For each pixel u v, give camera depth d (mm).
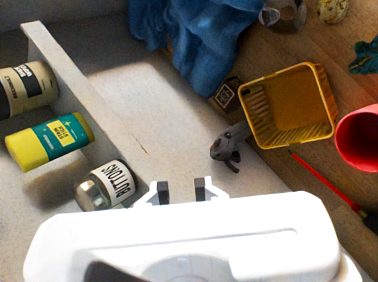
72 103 550
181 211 227
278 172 770
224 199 248
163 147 687
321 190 711
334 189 672
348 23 547
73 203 535
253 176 746
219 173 709
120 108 701
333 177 679
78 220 225
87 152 581
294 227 205
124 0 884
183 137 727
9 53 662
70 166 572
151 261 176
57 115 608
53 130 503
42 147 481
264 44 669
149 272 178
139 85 768
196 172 684
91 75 723
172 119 746
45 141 488
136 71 792
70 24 796
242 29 664
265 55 678
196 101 818
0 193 493
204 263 177
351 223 690
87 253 117
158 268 177
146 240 204
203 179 278
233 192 693
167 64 859
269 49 666
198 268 179
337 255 183
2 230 463
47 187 532
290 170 746
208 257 176
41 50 519
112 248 203
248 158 775
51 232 213
